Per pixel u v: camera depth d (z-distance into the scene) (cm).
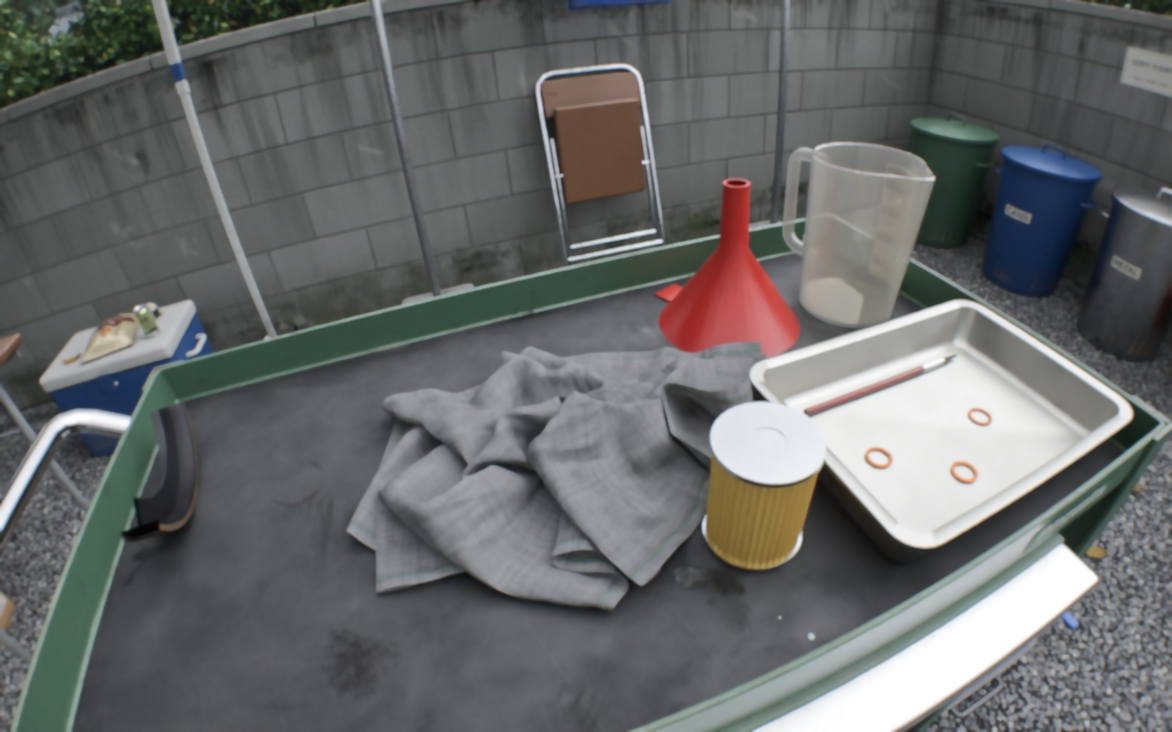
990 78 222.5
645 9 198.3
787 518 27.9
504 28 186.6
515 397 42.1
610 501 33.5
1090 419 34.5
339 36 169.4
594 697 25.0
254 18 349.4
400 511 31.0
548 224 233.8
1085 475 32.1
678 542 31.3
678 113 225.9
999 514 30.9
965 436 36.5
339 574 31.7
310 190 193.7
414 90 188.0
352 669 26.5
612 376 46.4
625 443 37.0
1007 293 206.8
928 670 24.6
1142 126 160.7
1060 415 36.7
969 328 44.8
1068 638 90.8
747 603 28.6
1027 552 28.1
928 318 43.6
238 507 36.5
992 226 209.6
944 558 29.1
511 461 34.5
